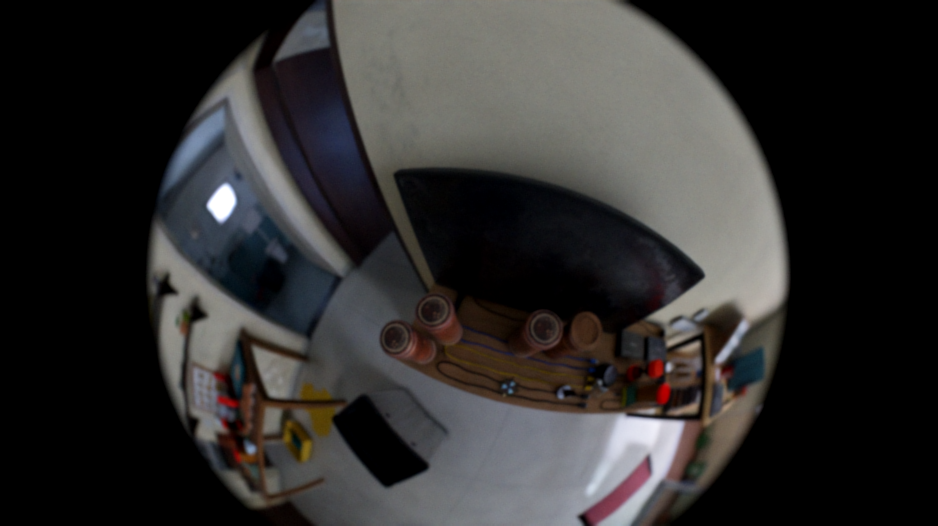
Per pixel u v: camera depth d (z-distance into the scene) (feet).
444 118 0.795
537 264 1.081
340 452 1.644
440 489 1.422
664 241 0.445
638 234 0.528
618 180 0.680
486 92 0.561
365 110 0.730
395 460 1.310
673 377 1.249
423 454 1.290
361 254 4.826
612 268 0.794
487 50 0.273
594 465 1.233
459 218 0.998
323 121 1.497
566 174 0.873
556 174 0.910
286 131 0.897
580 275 0.982
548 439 2.060
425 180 0.819
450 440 2.270
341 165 2.703
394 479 0.891
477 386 1.508
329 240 3.707
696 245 0.449
